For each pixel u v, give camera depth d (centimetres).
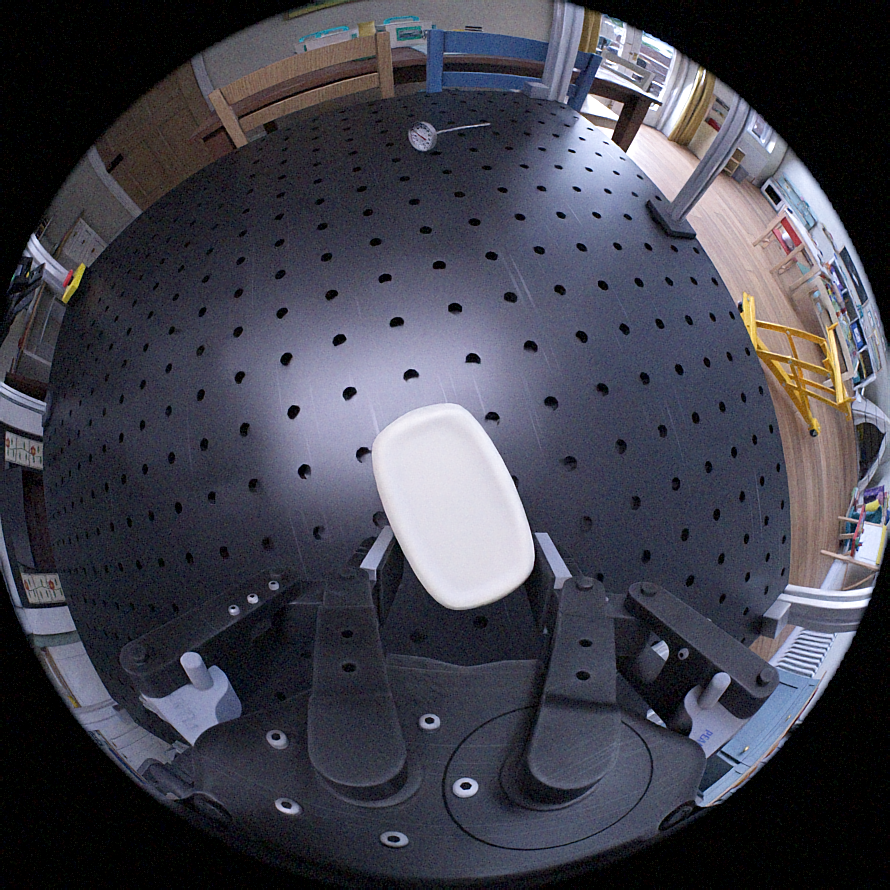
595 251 27.4
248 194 29.6
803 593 16.8
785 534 22.8
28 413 49.3
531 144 30.4
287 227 28.2
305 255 27.4
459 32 18.0
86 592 21.8
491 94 33.7
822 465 93.9
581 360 25.6
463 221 27.8
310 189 29.1
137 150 49.2
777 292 110.5
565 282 26.7
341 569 8.1
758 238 106.5
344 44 19.2
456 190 28.6
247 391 25.5
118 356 26.6
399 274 26.9
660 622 5.6
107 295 28.6
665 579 22.9
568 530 23.7
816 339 62.8
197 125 71.2
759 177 118.1
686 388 25.3
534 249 27.9
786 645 73.2
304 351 25.9
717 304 26.9
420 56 35.6
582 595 7.2
